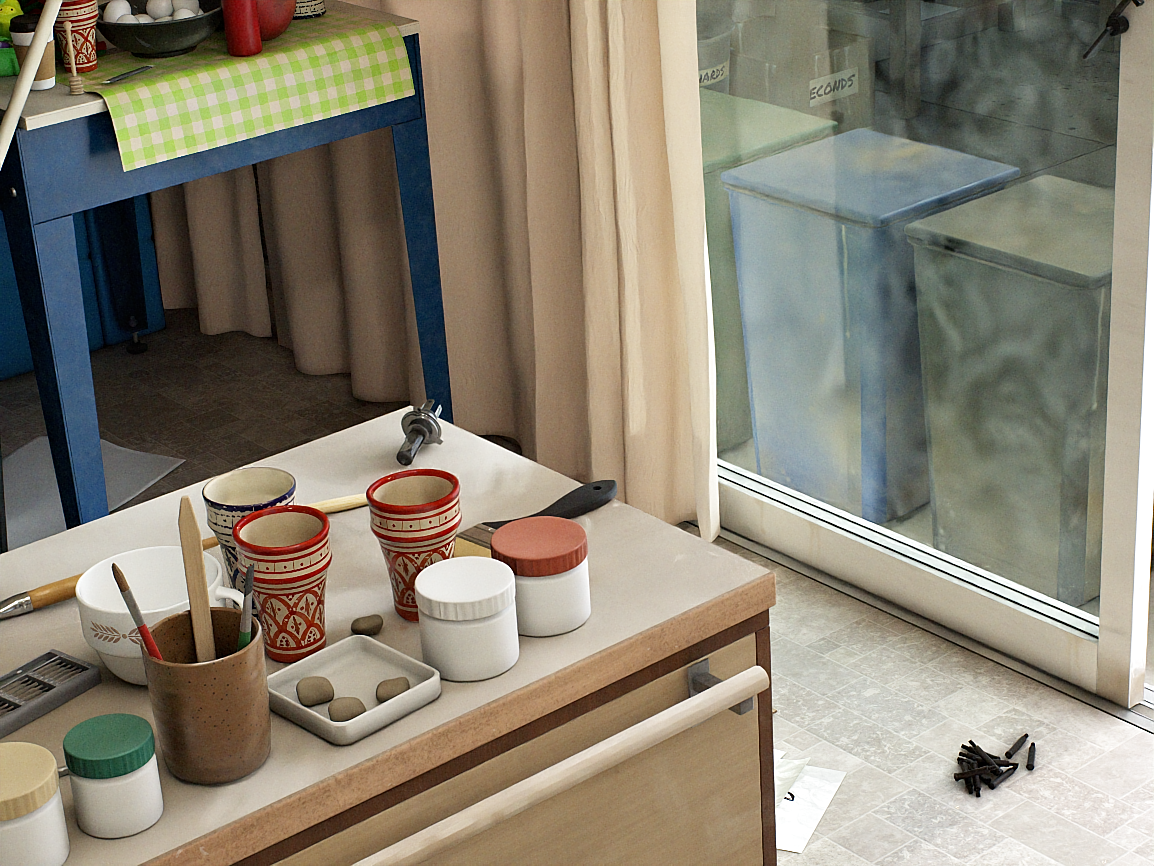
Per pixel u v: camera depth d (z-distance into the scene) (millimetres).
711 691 1910
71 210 3483
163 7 3648
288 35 3723
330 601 2012
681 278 3654
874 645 3596
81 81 3464
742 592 1993
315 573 1875
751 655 2030
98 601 1918
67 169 3459
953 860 3058
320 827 1760
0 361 4814
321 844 1765
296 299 4621
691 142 3533
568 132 3868
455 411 4324
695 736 2013
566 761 1824
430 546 1929
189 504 1751
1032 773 3238
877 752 3312
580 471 4128
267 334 4881
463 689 1859
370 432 2346
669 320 3779
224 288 4875
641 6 3535
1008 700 3422
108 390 4755
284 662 1913
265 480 1992
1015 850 3070
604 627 1940
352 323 4466
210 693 1706
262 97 3587
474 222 4164
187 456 4422
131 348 4939
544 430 4070
